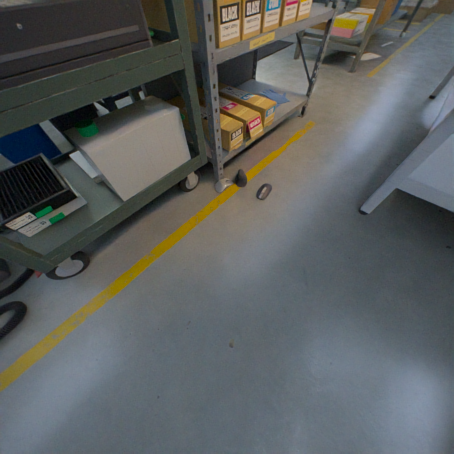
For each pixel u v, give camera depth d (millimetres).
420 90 1488
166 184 708
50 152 983
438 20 2750
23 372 537
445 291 637
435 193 600
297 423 469
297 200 877
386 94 1462
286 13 687
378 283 656
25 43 323
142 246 758
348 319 596
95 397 504
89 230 574
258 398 496
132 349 563
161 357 550
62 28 344
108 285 672
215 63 566
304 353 549
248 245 750
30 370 540
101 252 746
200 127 674
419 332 572
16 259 468
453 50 2002
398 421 467
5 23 299
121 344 571
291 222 808
